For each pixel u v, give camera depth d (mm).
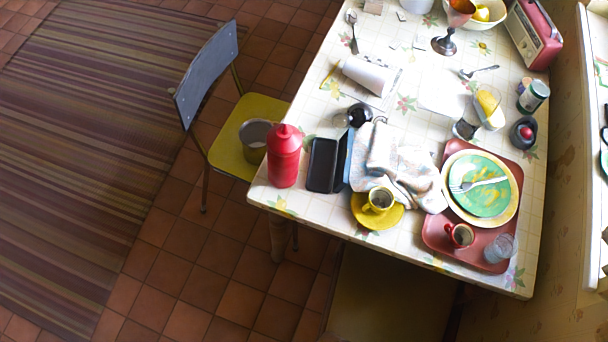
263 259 1729
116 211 1757
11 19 2283
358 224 1034
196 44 2246
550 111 1391
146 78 2110
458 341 1485
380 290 1262
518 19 1342
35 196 1747
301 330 1605
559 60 1425
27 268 1589
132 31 2266
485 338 1269
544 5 1756
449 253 1008
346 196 1067
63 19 2290
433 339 1190
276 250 1551
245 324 1597
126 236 1710
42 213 1714
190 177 1874
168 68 2152
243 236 1768
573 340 805
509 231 1050
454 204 1055
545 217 1182
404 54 1321
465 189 1072
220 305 1623
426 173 1044
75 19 2294
